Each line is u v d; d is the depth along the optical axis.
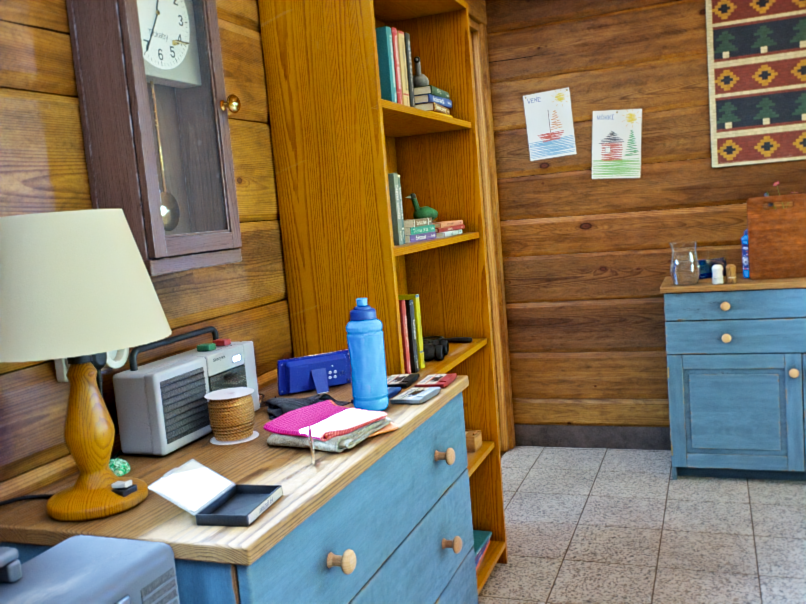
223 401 1.375
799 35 3.303
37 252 0.995
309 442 1.252
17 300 0.991
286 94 1.884
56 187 1.287
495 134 3.831
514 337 3.927
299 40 1.853
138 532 1.008
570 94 3.674
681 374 3.262
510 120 3.789
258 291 1.845
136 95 1.293
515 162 3.809
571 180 3.727
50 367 1.269
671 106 3.529
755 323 3.135
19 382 1.208
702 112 3.484
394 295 1.854
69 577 0.793
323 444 1.276
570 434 3.891
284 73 1.878
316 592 1.109
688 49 3.470
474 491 2.708
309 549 1.095
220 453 1.328
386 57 2.033
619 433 3.806
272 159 1.925
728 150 3.458
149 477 1.230
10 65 1.210
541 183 3.778
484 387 2.645
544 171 3.770
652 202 3.611
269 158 1.913
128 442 1.348
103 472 1.110
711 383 3.227
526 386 3.940
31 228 1.002
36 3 1.262
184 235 1.402
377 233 1.848
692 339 3.228
